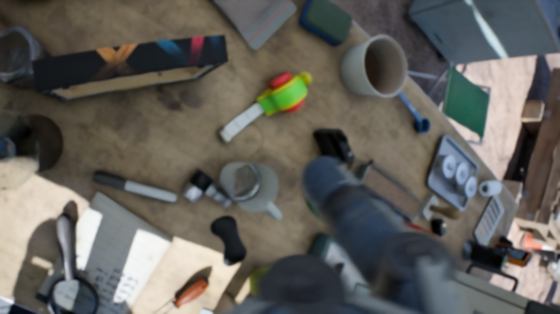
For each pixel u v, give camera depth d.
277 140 0.615
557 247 2.443
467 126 1.481
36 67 0.296
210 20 0.533
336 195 0.108
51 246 0.443
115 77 0.343
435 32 1.745
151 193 0.501
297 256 0.065
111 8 0.454
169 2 0.496
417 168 0.804
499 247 1.029
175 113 0.523
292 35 0.608
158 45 0.359
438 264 0.076
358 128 0.702
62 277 0.449
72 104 0.444
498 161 2.454
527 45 1.427
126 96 0.483
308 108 0.640
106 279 0.484
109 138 0.477
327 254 0.633
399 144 0.765
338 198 0.106
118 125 0.481
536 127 2.560
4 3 0.374
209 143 0.555
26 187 0.420
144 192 0.496
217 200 0.554
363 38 0.688
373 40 0.619
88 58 0.323
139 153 0.501
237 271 0.601
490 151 2.378
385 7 1.735
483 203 0.982
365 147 0.716
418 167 0.806
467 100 1.466
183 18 0.511
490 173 0.986
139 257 0.509
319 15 0.595
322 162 0.123
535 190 2.265
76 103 0.447
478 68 2.214
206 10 0.527
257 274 0.572
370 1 1.681
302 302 0.055
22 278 0.421
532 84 2.702
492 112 2.349
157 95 0.506
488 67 2.283
